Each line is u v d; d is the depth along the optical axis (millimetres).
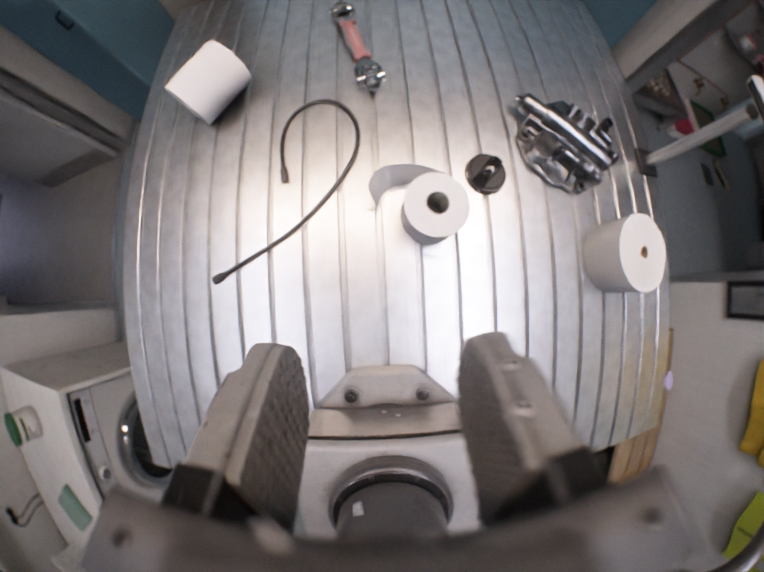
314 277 455
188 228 458
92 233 1386
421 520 200
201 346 454
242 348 459
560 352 449
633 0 488
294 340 453
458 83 459
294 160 458
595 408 457
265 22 466
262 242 456
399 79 460
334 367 452
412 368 427
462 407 90
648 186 453
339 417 348
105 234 1384
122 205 1386
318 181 457
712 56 718
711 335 692
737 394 499
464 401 88
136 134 1395
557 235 453
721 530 302
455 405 357
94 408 642
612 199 454
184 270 469
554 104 421
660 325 448
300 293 454
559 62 460
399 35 472
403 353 452
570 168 431
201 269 456
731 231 1351
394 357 452
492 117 458
